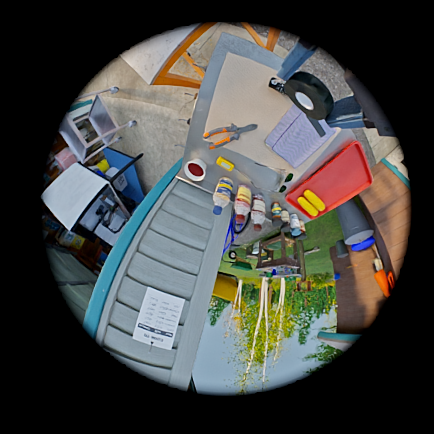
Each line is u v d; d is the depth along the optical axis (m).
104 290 0.176
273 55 0.118
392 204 0.431
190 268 0.379
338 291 1.769
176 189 0.523
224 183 0.467
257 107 0.248
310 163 0.338
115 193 1.161
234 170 0.462
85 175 0.794
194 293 0.320
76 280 0.616
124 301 0.213
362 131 0.524
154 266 0.320
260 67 0.153
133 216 0.343
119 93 0.644
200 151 0.418
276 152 0.334
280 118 0.256
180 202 0.497
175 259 0.368
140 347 0.140
